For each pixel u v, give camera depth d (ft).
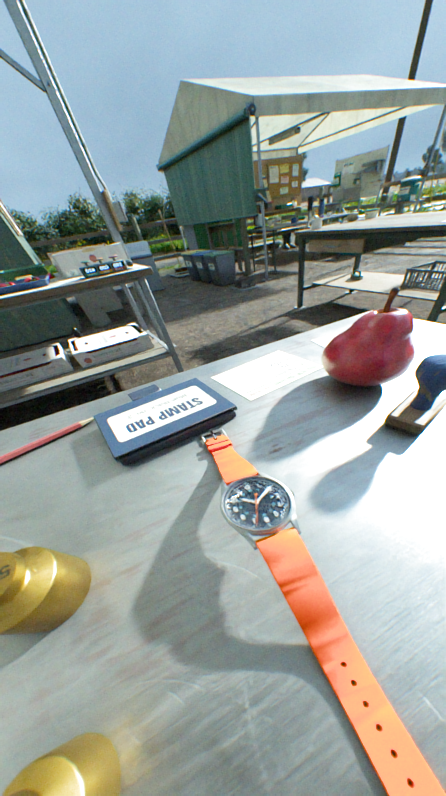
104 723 0.341
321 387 0.875
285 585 0.371
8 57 3.698
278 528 0.404
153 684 0.363
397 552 0.453
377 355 0.695
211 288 13.235
